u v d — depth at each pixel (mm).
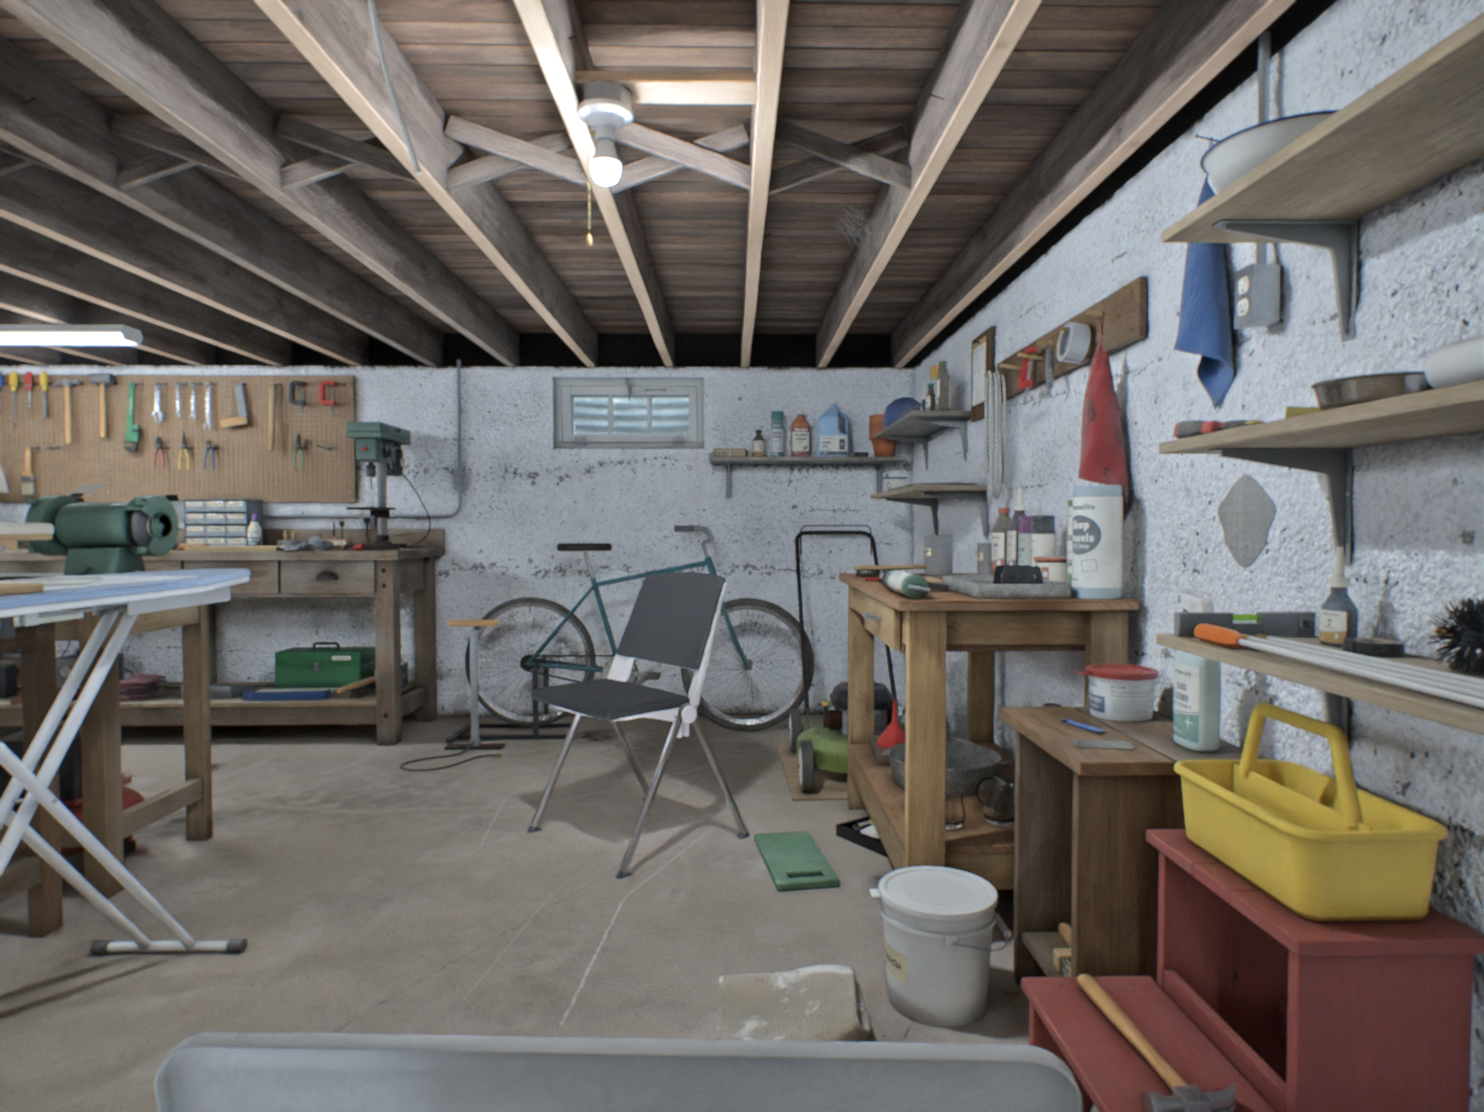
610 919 2252
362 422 4149
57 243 3044
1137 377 2092
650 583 3108
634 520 4650
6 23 1805
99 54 1578
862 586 2581
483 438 4618
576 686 2876
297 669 4333
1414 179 1189
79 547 2650
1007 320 3063
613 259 3408
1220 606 1736
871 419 4497
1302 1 1495
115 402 4533
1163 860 1441
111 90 2082
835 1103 811
